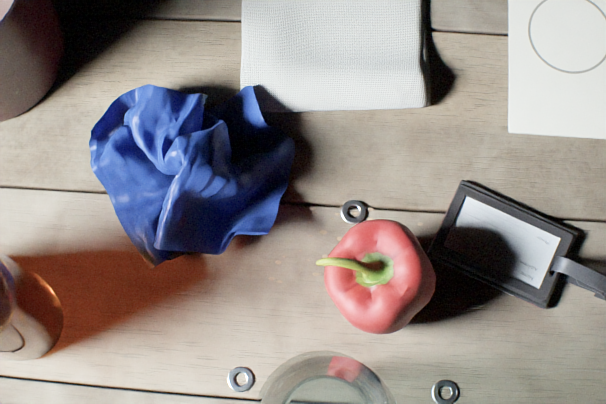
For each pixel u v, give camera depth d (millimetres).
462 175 792
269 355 764
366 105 805
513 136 798
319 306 772
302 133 810
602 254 768
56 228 802
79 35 848
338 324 767
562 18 821
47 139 824
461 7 832
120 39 844
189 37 840
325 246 784
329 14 833
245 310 774
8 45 723
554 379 744
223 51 834
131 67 836
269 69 811
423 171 795
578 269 746
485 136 800
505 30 824
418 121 807
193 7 847
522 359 750
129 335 775
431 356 756
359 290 711
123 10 851
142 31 844
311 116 814
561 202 781
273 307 774
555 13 823
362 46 822
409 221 785
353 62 813
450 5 833
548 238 767
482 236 772
